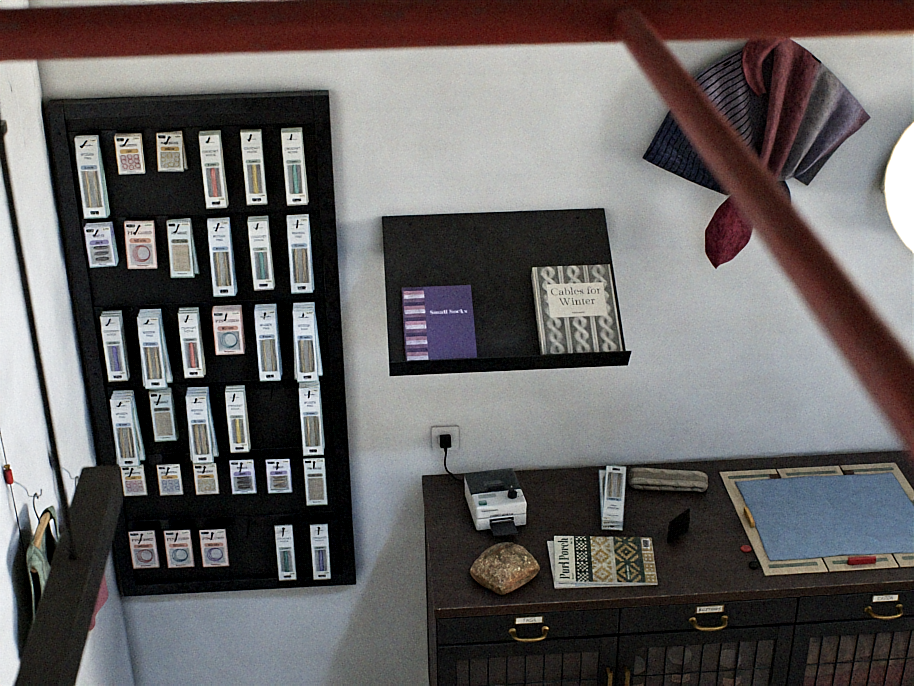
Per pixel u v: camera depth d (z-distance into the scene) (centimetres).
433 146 369.3
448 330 357.3
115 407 387.4
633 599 359.0
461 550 378.3
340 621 443.1
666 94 97.2
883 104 373.9
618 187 379.3
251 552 423.8
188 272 372.9
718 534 383.9
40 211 347.6
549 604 357.5
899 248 395.3
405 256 370.7
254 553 424.0
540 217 379.1
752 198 77.3
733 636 368.5
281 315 386.2
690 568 369.9
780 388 414.6
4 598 298.9
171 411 393.2
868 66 368.3
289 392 398.1
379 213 377.2
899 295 402.7
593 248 374.3
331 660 450.5
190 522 416.2
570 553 374.6
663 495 401.8
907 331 408.8
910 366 58.0
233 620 439.5
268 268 372.2
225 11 114.4
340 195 373.8
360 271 385.0
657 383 410.2
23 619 313.8
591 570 367.6
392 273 367.7
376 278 386.4
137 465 395.7
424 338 355.8
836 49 365.4
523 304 364.2
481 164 372.8
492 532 381.4
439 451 415.4
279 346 387.5
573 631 363.0
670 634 366.3
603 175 377.2
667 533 378.4
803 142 367.3
